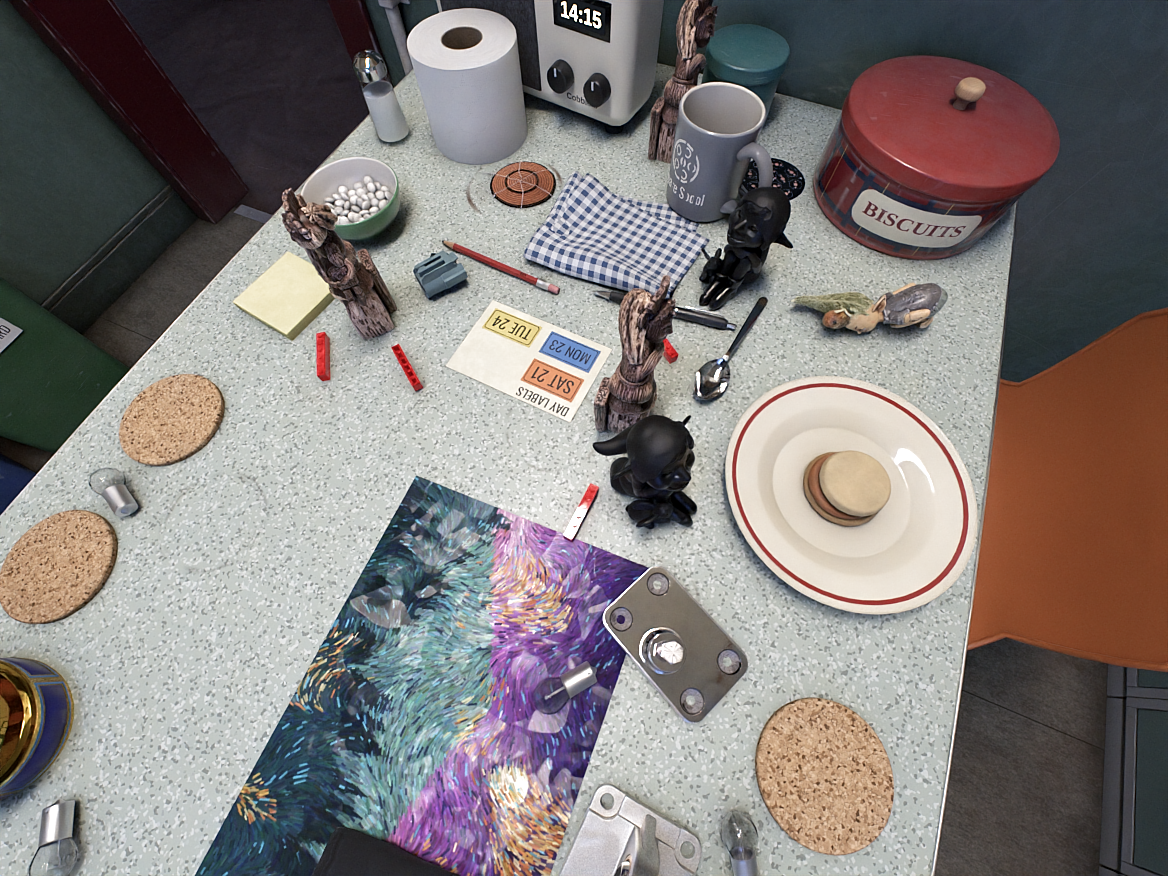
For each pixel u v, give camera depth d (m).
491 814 0.304
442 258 0.442
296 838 0.299
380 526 0.378
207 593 0.359
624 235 0.488
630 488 0.365
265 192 1.577
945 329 0.446
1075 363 0.619
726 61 0.482
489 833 0.300
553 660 0.339
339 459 0.401
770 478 0.382
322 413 0.418
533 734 0.321
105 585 0.362
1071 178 0.535
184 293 1.415
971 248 0.484
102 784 0.311
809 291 0.464
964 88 0.407
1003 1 0.441
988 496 0.661
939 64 0.455
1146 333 0.544
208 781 0.312
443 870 0.286
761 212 0.376
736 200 0.512
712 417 0.412
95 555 0.365
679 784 0.310
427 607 0.353
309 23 1.969
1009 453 0.667
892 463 0.388
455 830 0.301
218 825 0.303
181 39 1.943
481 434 0.408
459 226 0.501
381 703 0.329
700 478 0.391
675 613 0.345
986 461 0.395
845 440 0.396
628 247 0.481
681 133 0.432
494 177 0.525
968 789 0.919
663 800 0.307
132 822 0.303
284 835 0.300
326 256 0.368
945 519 0.359
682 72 0.449
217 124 1.720
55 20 1.022
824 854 0.294
